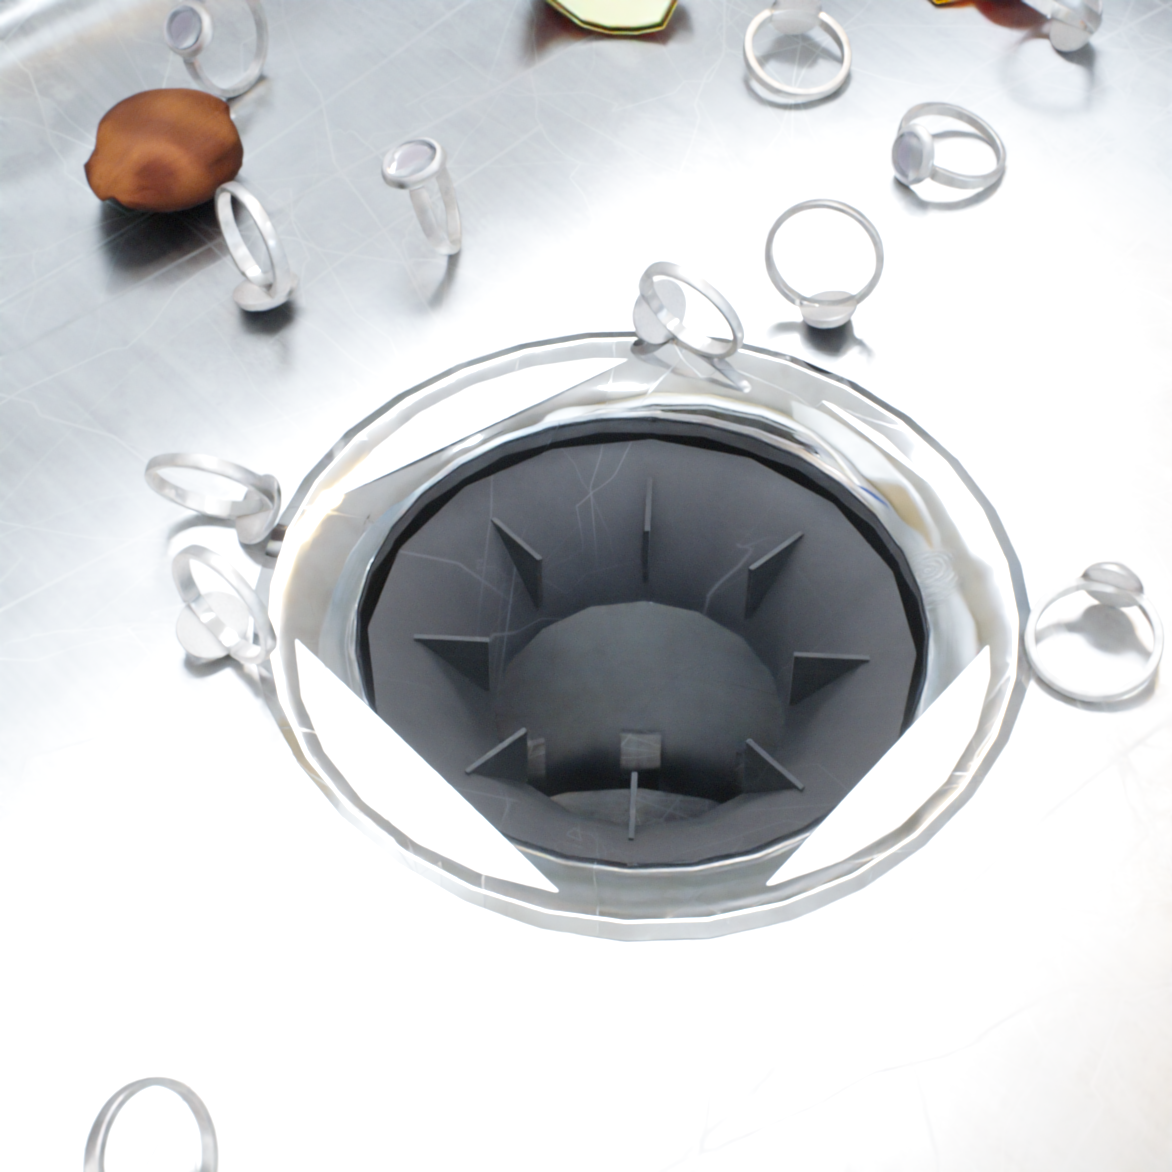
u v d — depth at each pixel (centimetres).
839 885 34.6
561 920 34.2
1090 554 38.6
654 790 51.8
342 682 37.0
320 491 39.2
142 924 34.0
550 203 43.5
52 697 36.5
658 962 33.9
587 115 44.9
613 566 41.1
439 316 41.7
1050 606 37.9
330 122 44.6
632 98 45.3
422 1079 32.6
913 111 44.1
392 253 42.6
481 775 37.3
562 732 50.3
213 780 35.6
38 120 44.2
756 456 41.0
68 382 40.5
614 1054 33.0
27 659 37.0
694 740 50.5
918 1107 32.5
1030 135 44.7
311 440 39.9
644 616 47.5
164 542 38.5
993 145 44.4
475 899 34.4
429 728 37.6
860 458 40.0
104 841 34.9
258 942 33.9
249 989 33.4
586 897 34.5
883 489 39.6
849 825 35.3
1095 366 41.1
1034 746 36.2
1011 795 35.6
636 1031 33.2
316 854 34.9
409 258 42.6
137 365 40.8
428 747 37.3
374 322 41.6
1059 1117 32.4
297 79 45.3
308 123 44.6
